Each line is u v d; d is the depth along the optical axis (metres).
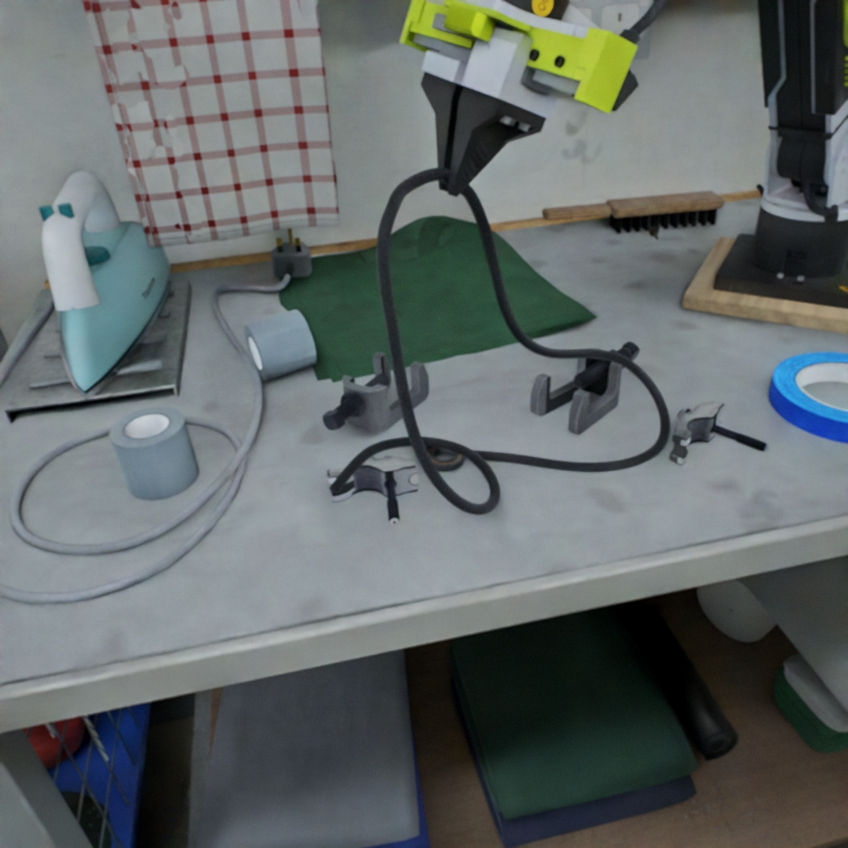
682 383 0.661
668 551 0.491
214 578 0.489
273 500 0.554
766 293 0.758
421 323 0.782
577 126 0.986
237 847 0.935
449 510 0.533
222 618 0.460
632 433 0.601
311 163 0.767
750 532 0.499
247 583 0.484
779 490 0.532
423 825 0.989
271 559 0.501
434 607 0.463
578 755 1.021
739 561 0.500
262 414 0.656
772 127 0.697
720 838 1.022
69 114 0.853
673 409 0.627
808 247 0.739
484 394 0.664
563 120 0.978
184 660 0.440
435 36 0.460
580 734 1.044
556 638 1.186
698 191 1.075
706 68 0.981
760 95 1.017
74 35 0.813
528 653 1.162
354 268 0.923
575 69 0.366
